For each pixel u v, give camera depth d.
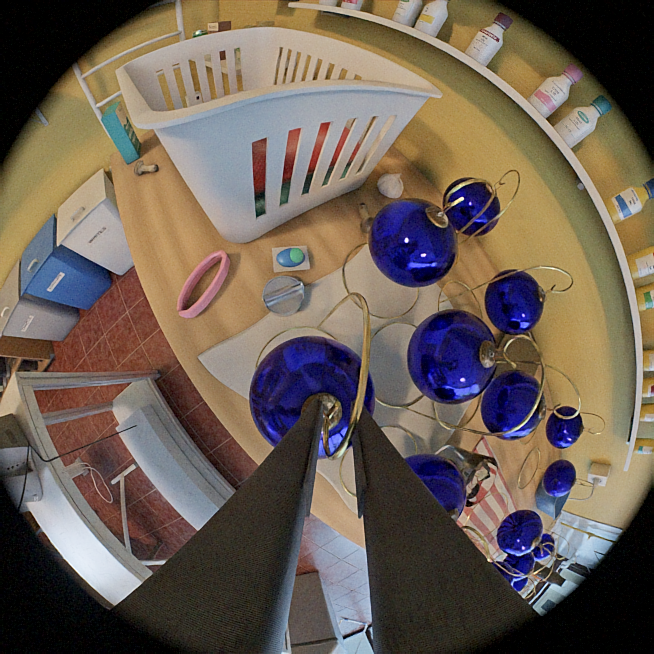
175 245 0.260
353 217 0.328
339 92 0.109
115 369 0.889
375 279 0.314
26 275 0.338
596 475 0.200
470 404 0.314
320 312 0.287
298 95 0.097
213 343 0.251
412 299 0.322
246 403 0.247
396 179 0.313
